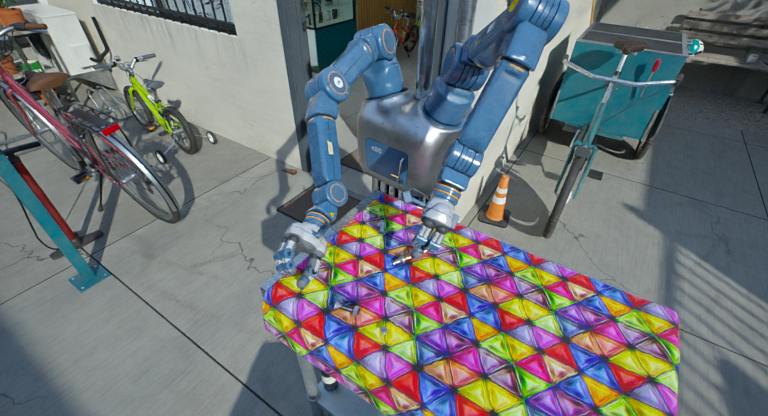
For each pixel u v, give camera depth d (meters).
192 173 2.725
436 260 0.932
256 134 2.894
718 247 2.226
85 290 1.848
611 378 0.698
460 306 0.821
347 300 0.826
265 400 1.448
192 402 1.435
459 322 0.785
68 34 3.331
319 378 1.524
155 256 2.048
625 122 2.684
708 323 1.789
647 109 2.566
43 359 1.558
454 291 0.855
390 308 0.812
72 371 1.520
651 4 4.342
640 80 2.500
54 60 3.269
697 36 4.179
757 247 2.236
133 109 3.107
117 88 3.900
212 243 2.142
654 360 0.722
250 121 2.845
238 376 1.521
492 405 0.650
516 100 2.443
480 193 2.564
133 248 2.093
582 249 2.182
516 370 0.706
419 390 0.671
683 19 4.257
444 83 1.040
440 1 1.553
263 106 2.650
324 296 0.832
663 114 2.665
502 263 0.930
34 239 2.130
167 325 1.703
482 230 2.295
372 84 1.195
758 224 2.415
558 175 2.834
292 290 0.840
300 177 2.719
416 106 1.140
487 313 0.808
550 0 0.652
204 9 2.472
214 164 2.833
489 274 0.899
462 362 0.716
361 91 4.148
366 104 1.213
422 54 1.123
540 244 2.207
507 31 0.701
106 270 1.948
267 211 2.391
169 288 1.874
